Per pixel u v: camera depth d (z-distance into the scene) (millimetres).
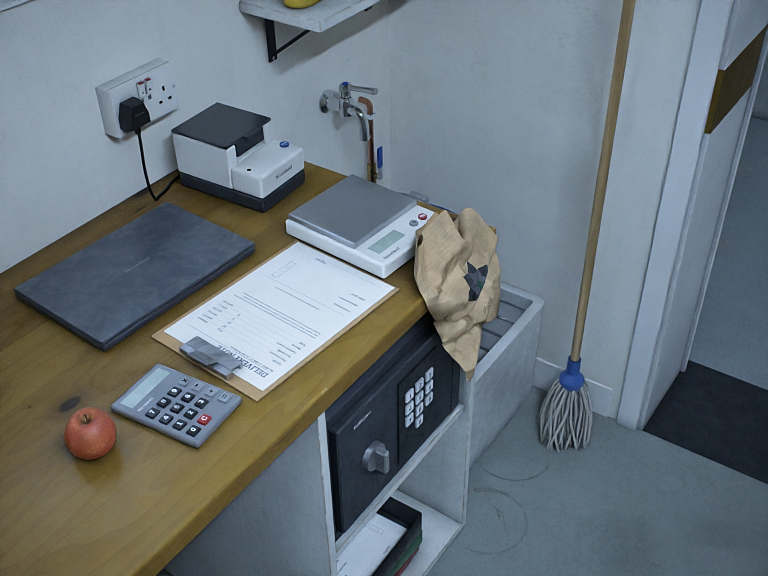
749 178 3425
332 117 2144
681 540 2136
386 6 2172
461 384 1812
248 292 1438
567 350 2421
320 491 1422
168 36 1631
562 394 2289
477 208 2345
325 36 2014
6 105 1404
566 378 2264
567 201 2170
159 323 1386
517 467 2321
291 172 1654
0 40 1358
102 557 1052
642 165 2003
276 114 1965
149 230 1552
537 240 2285
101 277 1447
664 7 1793
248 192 1614
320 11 1693
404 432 1620
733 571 2067
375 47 2193
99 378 1291
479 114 2187
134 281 1438
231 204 1652
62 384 1283
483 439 2313
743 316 2783
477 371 2139
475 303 1509
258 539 1642
